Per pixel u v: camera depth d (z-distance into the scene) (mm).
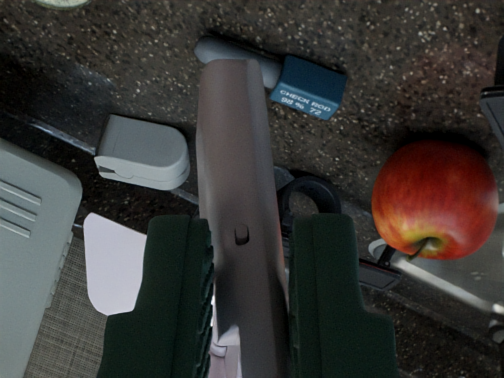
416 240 537
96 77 587
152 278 172
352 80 515
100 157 616
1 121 656
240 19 490
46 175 553
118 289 222
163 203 704
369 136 564
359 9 457
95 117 637
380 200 538
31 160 551
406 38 468
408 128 544
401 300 791
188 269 173
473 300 742
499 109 411
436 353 802
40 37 560
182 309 164
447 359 807
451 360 809
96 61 569
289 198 673
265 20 485
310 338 156
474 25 445
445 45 465
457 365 811
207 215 216
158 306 164
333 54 497
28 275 540
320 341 154
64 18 534
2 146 544
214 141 221
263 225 200
